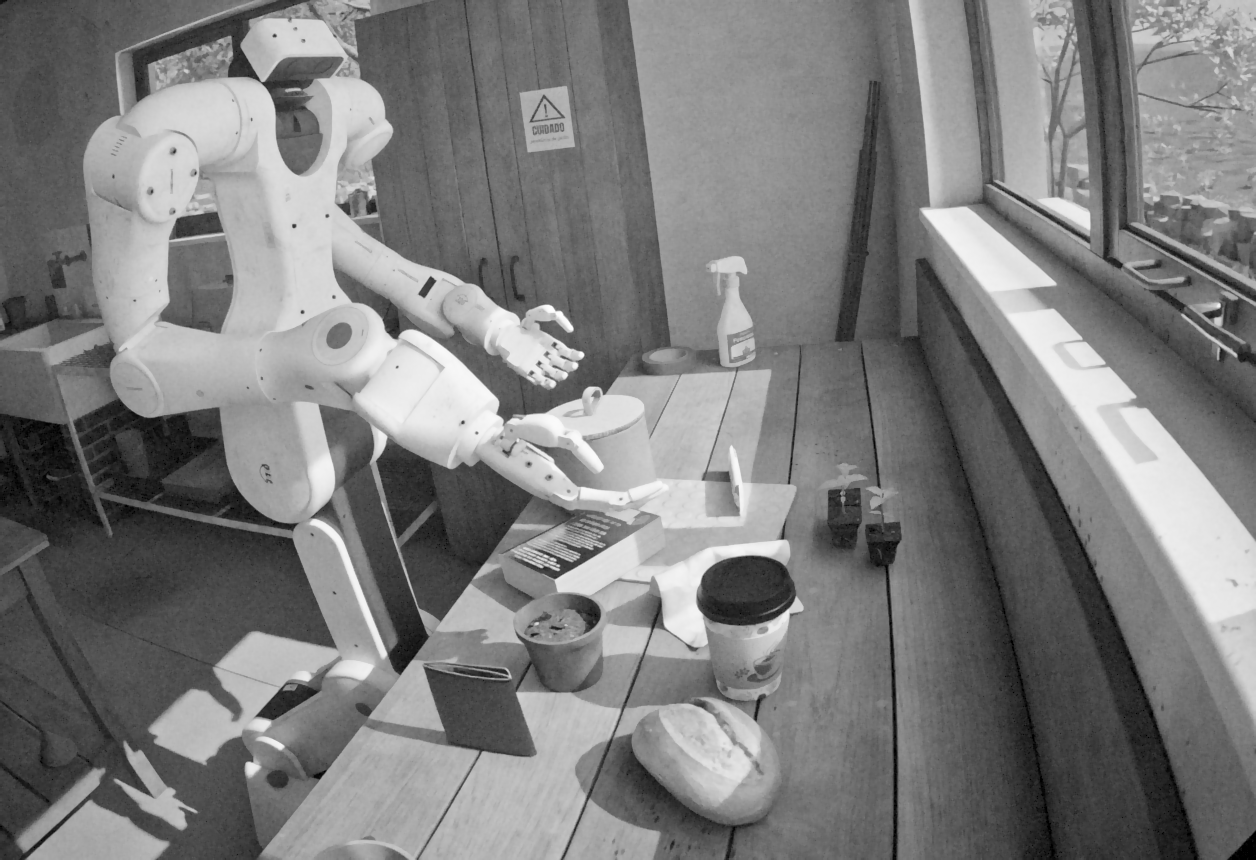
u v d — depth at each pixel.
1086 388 0.530
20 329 3.062
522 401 2.223
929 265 1.521
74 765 1.103
